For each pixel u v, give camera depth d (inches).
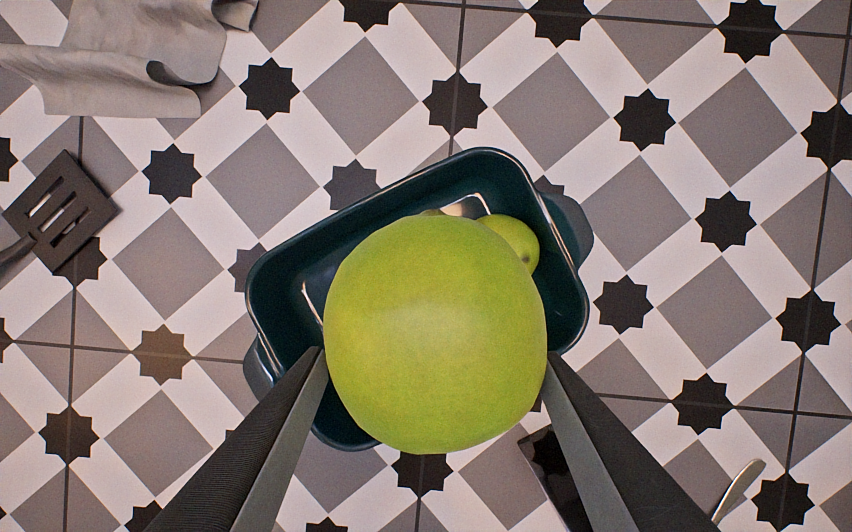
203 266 13.06
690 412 13.05
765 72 12.46
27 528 13.62
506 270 3.17
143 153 12.89
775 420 13.02
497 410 3.00
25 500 13.57
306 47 12.64
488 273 3.03
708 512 13.22
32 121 12.90
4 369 13.34
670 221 12.74
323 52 12.64
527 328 3.12
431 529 13.40
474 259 3.05
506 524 13.35
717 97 12.52
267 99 12.74
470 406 2.88
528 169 12.73
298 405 3.23
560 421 3.40
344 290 3.27
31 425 13.43
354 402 3.18
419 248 3.10
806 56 12.41
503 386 2.96
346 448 10.50
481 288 2.93
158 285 13.11
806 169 12.59
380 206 10.90
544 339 3.46
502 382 2.94
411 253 3.09
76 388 13.34
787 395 12.97
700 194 12.68
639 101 12.56
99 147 12.91
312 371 3.65
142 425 13.37
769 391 12.98
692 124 12.58
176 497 2.35
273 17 12.61
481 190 12.43
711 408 13.03
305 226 12.93
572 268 10.16
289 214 12.92
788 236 12.71
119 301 13.16
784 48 12.41
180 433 13.36
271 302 11.31
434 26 12.54
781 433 13.04
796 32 12.38
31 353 13.30
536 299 3.36
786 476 13.11
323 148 12.80
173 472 13.43
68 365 13.30
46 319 13.23
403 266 3.04
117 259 13.09
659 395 13.04
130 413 13.35
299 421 3.25
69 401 13.36
